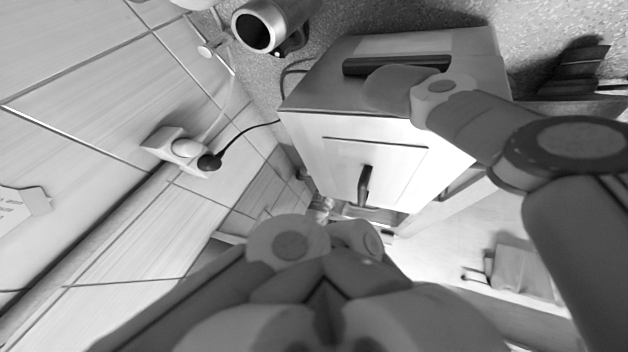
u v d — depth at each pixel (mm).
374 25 255
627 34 200
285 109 183
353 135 185
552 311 1125
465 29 217
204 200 422
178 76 312
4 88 180
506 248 1279
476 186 547
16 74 184
